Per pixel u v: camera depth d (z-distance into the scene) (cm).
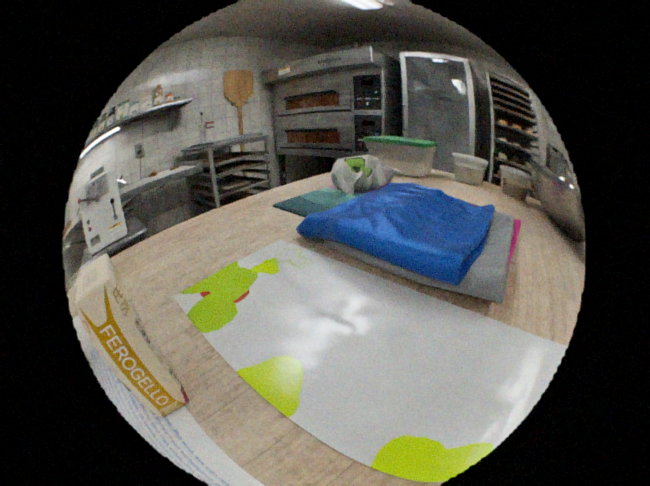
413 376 14.3
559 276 21.1
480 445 7.6
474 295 19.0
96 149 105.3
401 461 8.7
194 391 13.1
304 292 23.0
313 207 42.5
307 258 28.3
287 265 27.2
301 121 226.6
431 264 19.8
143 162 157.5
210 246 31.9
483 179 222.5
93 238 87.2
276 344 17.5
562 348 10.6
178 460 6.8
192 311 20.4
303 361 16.1
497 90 130.5
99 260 8.6
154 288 23.3
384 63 152.9
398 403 12.6
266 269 26.5
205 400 12.6
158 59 110.3
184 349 16.4
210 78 173.5
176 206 199.3
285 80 210.0
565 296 17.3
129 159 144.2
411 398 12.8
